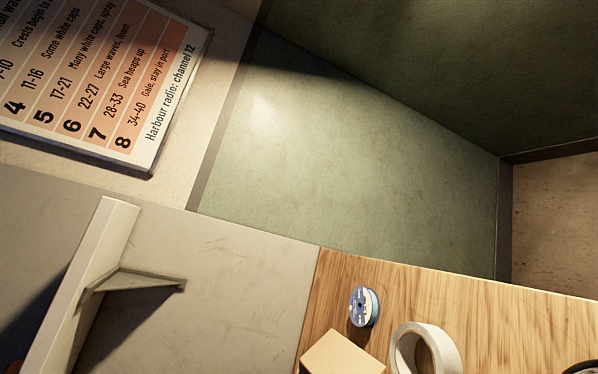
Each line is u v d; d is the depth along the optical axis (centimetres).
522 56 70.1
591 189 97.6
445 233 100.0
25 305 50.1
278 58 82.8
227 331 63.3
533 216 111.1
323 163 83.1
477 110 95.1
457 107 96.2
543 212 108.4
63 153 57.2
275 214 74.2
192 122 69.1
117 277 51.1
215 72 73.8
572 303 32.2
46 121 56.2
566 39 63.0
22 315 49.8
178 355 58.5
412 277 54.3
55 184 54.8
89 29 62.2
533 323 34.8
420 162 100.7
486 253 107.8
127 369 54.6
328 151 84.6
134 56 65.2
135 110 63.3
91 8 63.1
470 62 76.0
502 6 59.5
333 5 69.6
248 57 78.7
